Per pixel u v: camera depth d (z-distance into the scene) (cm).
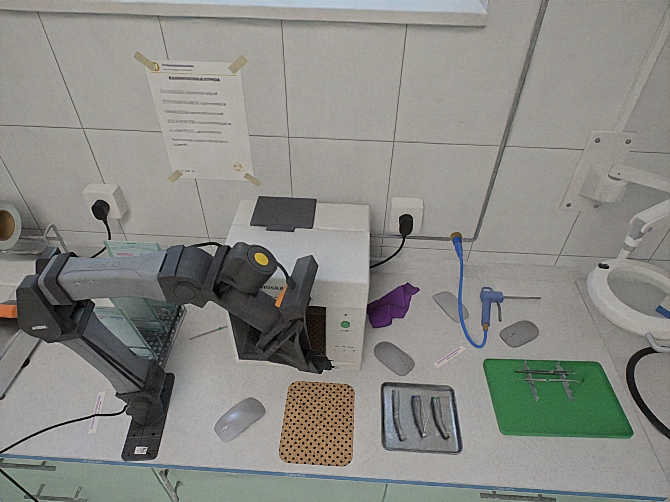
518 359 109.4
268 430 97.0
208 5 86.9
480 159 108.4
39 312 68.9
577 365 109.8
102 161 115.0
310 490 107.3
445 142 105.9
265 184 116.8
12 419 98.0
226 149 110.2
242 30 91.9
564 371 107.1
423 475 90.6
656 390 105.7
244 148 109.8
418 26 89.5
